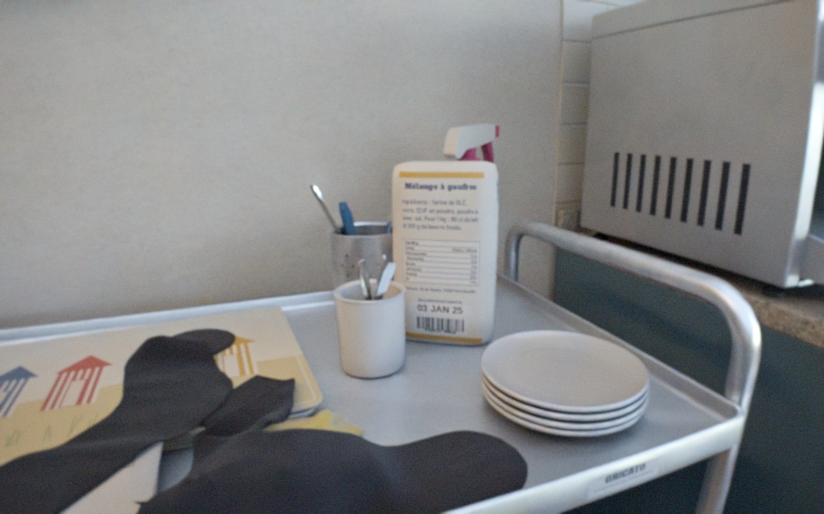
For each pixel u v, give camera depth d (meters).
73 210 0.678
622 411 0.401
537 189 0.941
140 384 0.477
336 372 0.540
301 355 0.546
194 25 0.673
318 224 0.811
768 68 0.529
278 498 0.310
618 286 0.810
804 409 0.521
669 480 0.735
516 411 0.418
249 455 0.330
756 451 0.585
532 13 0.846
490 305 0.589
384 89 0.792
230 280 0.785
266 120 0.742
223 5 0.679
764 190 0.557
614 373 0.464
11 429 0.394
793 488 0.536
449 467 0.382
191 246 0.751
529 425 0.413
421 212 0.563
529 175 0.927
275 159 0.762
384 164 0.824
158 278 0.745
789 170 0.523
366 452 0.363
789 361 0.536
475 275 0.569
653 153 0.719
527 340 0.533
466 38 0.817
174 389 0.469
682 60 0.645
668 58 0.667
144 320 0.664
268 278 0.805
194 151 0.718
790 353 0.535
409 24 0.779
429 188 0.554
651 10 0.680
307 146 0.773
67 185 0.667
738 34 0.558
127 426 0.405
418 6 0.776
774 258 0.554
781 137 0.527
